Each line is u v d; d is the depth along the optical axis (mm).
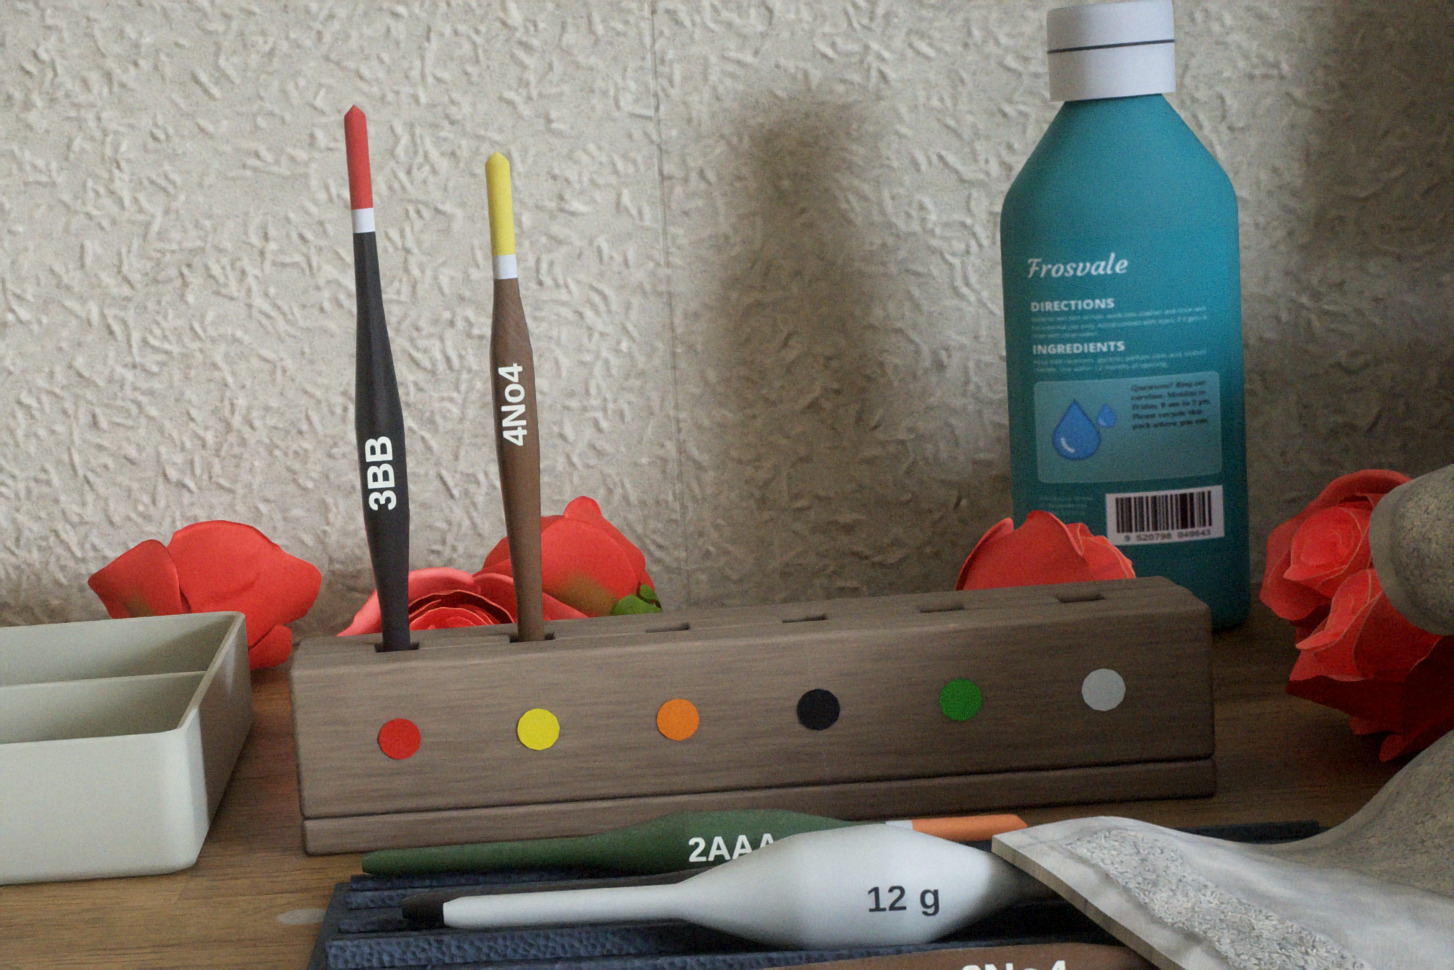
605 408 1065
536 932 625
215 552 996
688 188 1049
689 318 1056
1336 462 1040
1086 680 724
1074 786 729
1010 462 1052
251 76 1059
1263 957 548
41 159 1072
